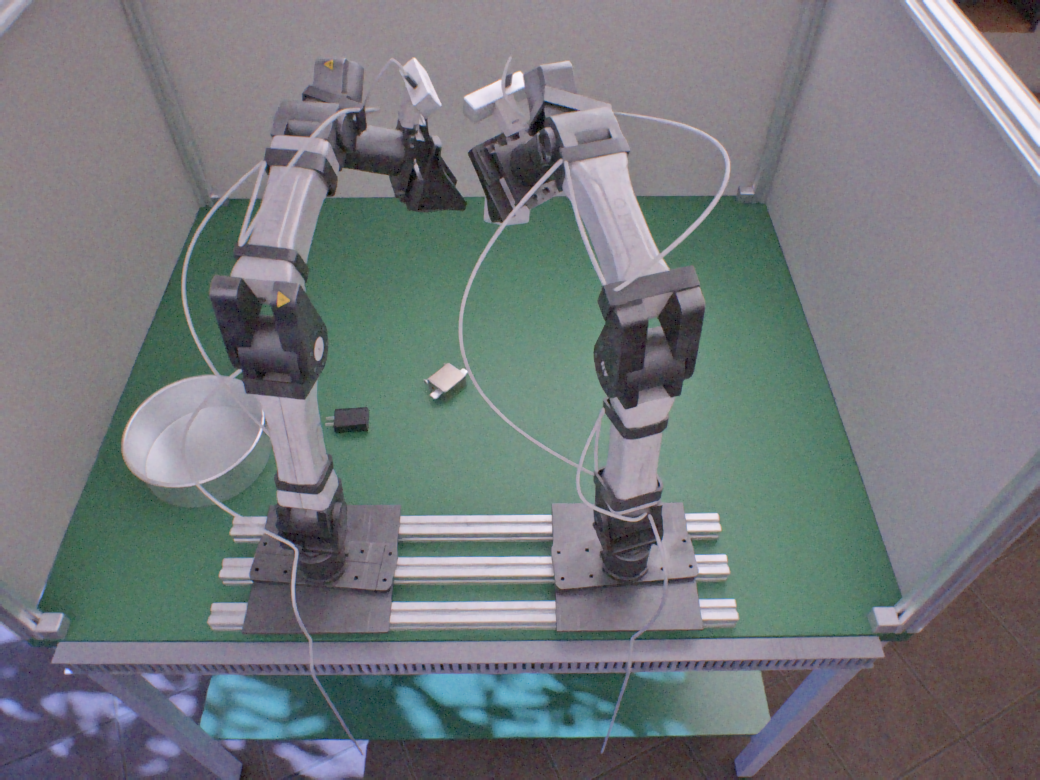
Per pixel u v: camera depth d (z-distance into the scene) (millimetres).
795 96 1454
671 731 1586
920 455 1023
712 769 1749
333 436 1253
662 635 1038
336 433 1257
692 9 1354
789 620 1051
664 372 784
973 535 860
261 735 1580
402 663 1018
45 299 1092
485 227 1598
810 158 1396
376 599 1033
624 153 793
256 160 1588
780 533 1138
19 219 1033
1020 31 1673
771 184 1610
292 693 1636
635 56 1422
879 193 1132
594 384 1324
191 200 1599
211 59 1417
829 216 1315
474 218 1617
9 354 1011
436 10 1353
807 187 1412
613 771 1749
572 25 1376
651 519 961
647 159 1596
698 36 1393
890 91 1093
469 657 1022
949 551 902
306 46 1401
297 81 1454
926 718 1818
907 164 1049
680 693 1636
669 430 1260
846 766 1751
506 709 1615
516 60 1426
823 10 1325
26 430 1047
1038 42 1948
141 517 1155
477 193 1659
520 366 1350
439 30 1381
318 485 919
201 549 1121
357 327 1412
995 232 856
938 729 1802
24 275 1044
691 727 1591
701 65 1436
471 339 1392
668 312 762
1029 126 757
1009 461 835
